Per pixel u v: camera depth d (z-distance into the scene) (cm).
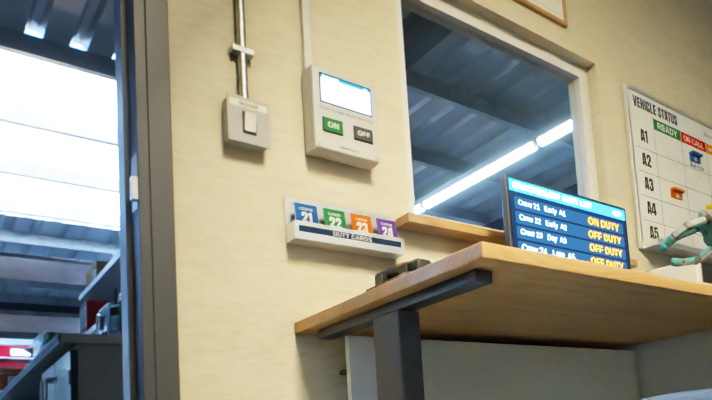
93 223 748.0
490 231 196.2
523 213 186.5
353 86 170.3
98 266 416.0
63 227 798.4
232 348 146.9
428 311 144.4
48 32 443.8
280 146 160.9
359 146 169.3
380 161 180.6
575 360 206.1
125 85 142.8
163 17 144.6
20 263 436.9
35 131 567.9
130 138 141.7
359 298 134.9
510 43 229.8
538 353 195.2
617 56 266.5
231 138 148.6
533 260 114.1
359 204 174.3
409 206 190.9
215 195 148.6
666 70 291.6
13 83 497.2
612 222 214.8
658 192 271.6
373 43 184.0
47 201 712.2
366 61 181.6
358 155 168.8
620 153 259.3
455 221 202.2
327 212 163.6
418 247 185.8
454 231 187.5
